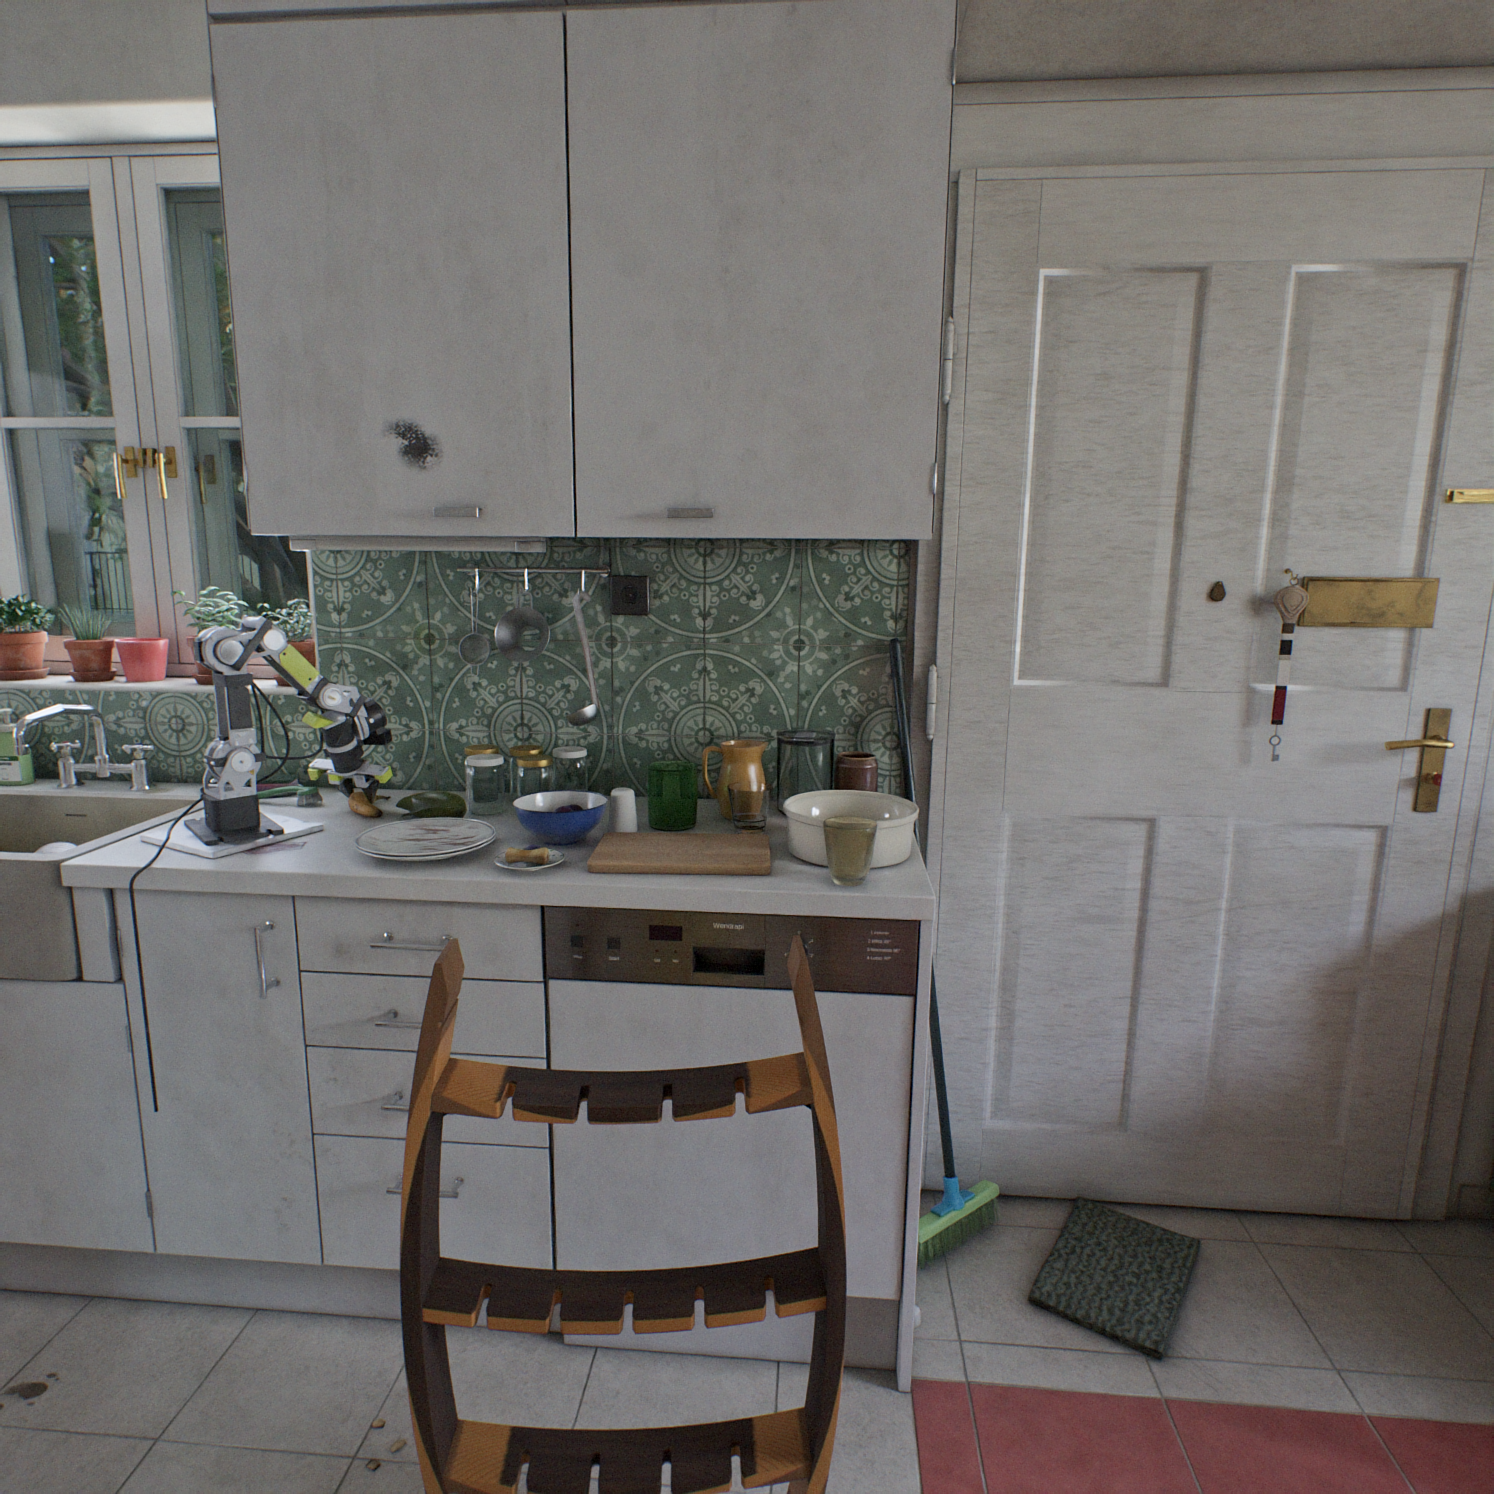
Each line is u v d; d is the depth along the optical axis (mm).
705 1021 1546
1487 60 1669
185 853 1635
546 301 1601
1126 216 1765
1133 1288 1850
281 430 1679
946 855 2017
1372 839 1942
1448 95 1699
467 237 1593
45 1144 1700
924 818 2022
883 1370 1681
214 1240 1706
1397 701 1881
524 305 1605
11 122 2002
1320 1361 1711
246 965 1599
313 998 1600
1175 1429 1573
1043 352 1828
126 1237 1721
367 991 1589
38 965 1619
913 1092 1532
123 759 2175
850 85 1502
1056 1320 1798
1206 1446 1541
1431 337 1762
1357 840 1943
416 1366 1171
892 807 1737
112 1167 1696
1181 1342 1750
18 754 1874
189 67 1893
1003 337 1821
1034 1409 1606
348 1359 1694
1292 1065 2040
